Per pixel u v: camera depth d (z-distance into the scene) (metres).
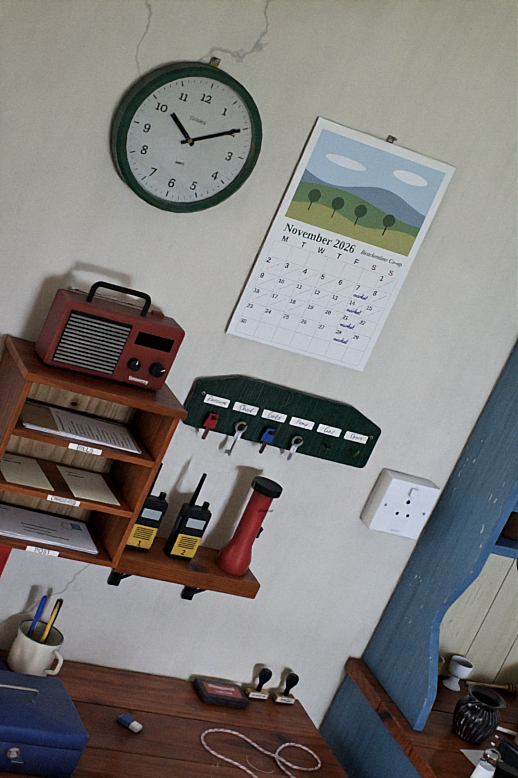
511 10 2.930
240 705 3.270
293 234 2.952
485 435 3.248
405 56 2.894
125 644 3.214
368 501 3.268
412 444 3.256
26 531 2.884
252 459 3.137
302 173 2.907
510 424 3.186
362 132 2.926
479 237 3.107
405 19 2.864
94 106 2.730
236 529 3.100
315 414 3.121
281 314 3.012
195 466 3.098
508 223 3.117
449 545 3.264
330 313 3.048
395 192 2.990
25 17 2.627
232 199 2.892
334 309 3.048
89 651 3.190
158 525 3.018
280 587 3.289
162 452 2.867
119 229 2.839
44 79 2.681
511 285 3.179
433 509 3.344
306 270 2.992
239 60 2.787
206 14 2.732
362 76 2.880
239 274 2.960
